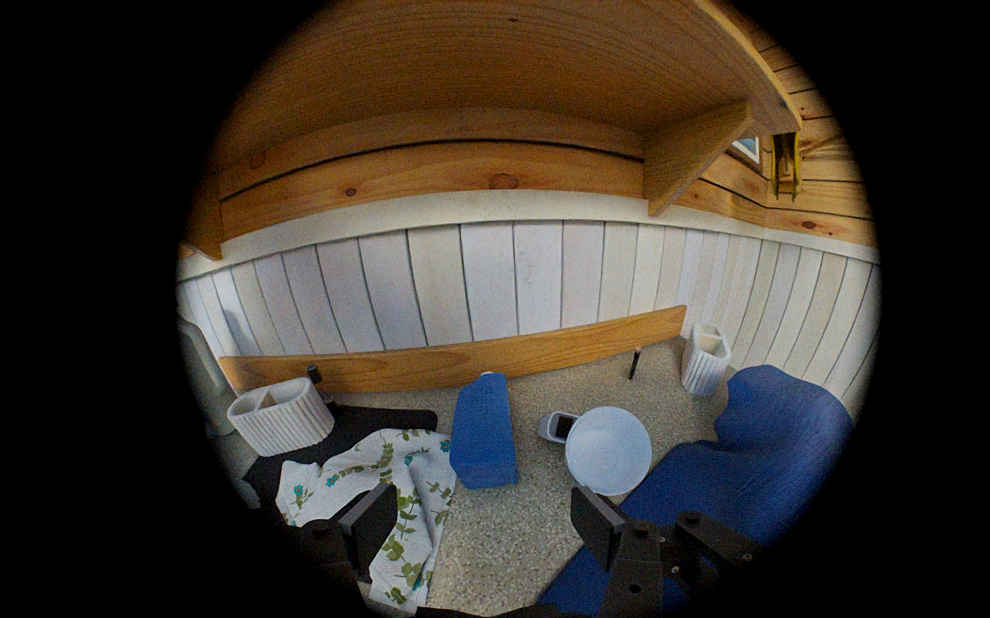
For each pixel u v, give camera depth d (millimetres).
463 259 306
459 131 243
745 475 92
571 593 76
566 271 353
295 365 252
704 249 436
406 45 100
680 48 95
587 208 311
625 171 322
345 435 214
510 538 130
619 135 298
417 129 226
